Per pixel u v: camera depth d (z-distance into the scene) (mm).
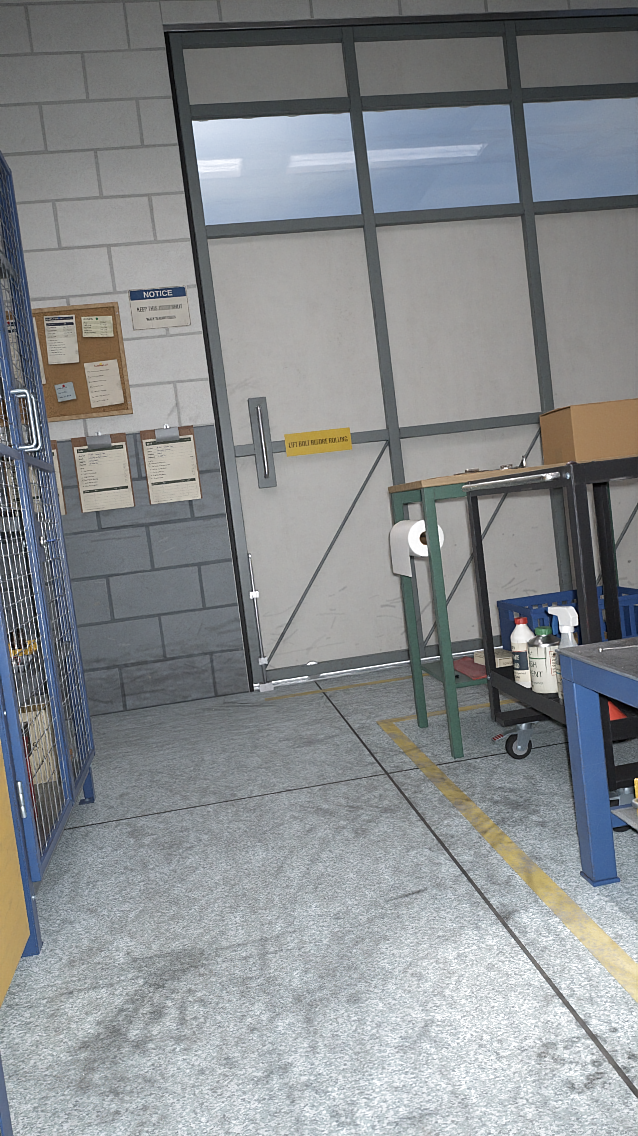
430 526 2335
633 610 2506
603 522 2363
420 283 3725
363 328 3696
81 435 3484
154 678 3578
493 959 1342
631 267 3875
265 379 3640
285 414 3661
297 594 3708
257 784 2370
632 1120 973
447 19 3638
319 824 2010
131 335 3495
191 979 1393
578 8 3723
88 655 3531
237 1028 1243
